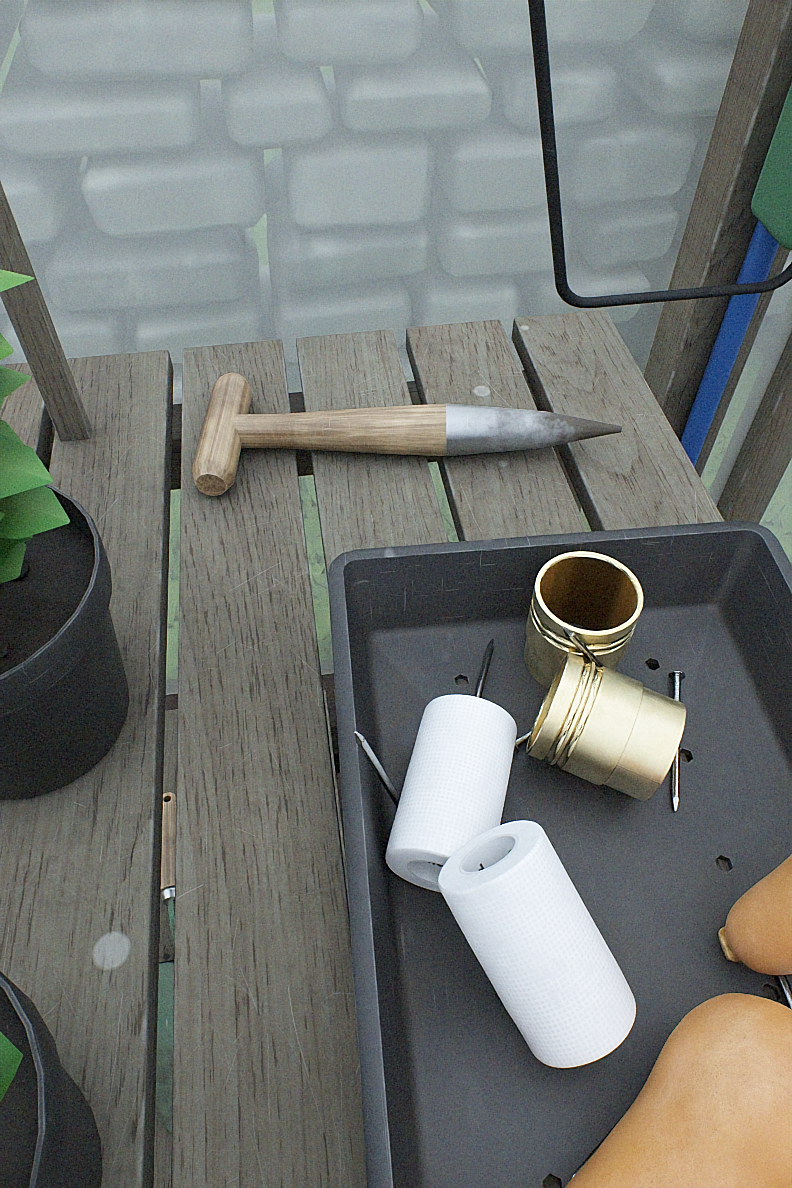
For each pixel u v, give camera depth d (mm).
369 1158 254
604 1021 287
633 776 354
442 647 437
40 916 354
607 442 546
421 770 351
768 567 412
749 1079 254
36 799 388
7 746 340
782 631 400
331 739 969
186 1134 304
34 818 382
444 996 330
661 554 426
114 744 406
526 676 425
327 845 373
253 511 507
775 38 618
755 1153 246
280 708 419
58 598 346
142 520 502
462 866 305
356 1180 295
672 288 827
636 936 344
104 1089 314
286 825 379
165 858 843
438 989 332
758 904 314
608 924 347
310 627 451
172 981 795
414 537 493
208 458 498
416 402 604
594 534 419
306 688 426
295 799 387
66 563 358
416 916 350
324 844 374
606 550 420
